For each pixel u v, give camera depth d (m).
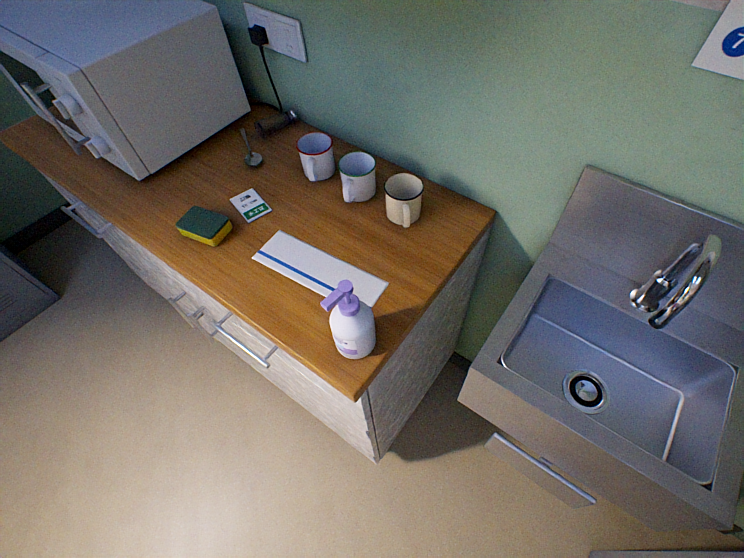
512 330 0.730
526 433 0.756
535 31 0.595
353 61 0.841
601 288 0.781
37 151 1.019
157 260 1.009
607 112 0.614
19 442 1.431
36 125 1.083
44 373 1.579
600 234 0.760
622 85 0.576
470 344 1.417
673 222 0.659
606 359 0.844
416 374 1.052
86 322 1.709
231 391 1.532
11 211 1.838
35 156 1.008
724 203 0.605
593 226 0.757
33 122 1.091
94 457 1.400
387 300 0.757
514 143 0.748
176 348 1.637
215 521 1.288
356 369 0.678
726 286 0.682
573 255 0.828
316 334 0.717
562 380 0.819
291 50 0.915
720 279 0.680
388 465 1.379
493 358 0.699
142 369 1.586
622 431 0.761
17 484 1.353
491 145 0.781
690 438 0.696
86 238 1.980
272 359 1.015
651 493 0.626
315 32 0.848
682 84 0.534
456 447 1.411
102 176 0.963
